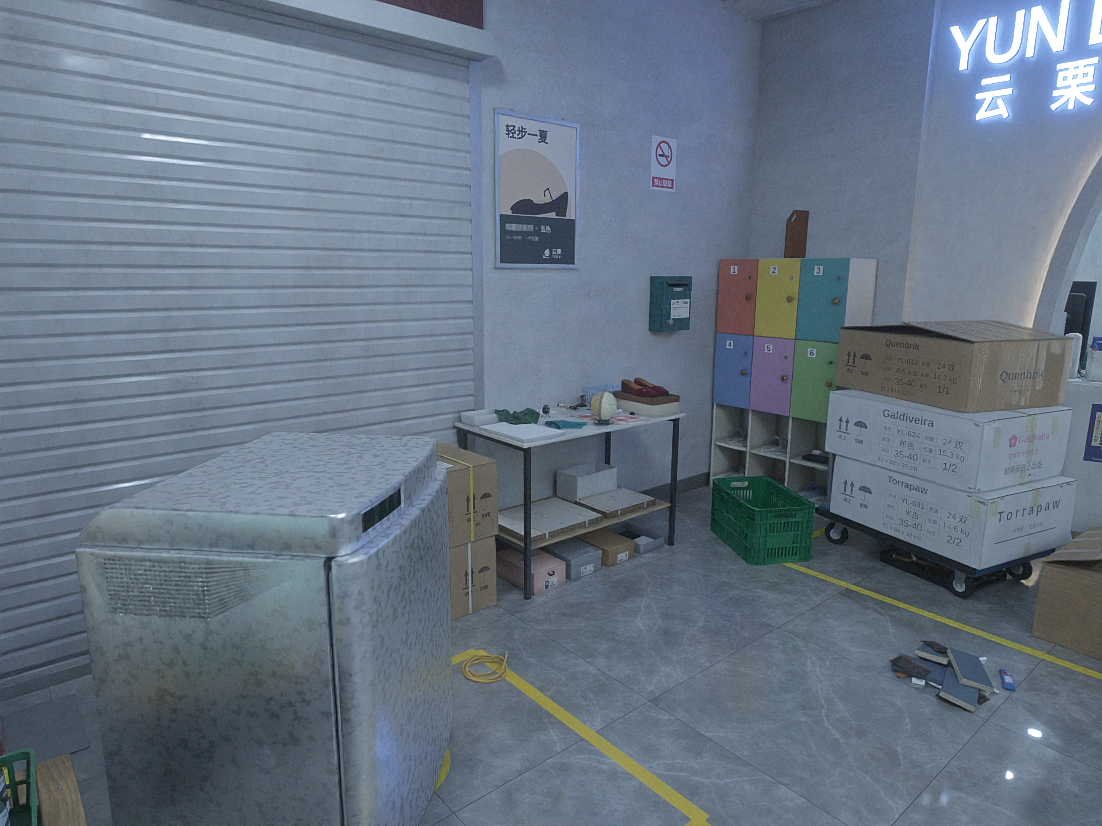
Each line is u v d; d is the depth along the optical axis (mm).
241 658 1508
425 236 3169
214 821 1601
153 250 2480
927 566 3461
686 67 4097
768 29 4458
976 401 3092
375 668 1539
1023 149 3563
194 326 2604
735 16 4307
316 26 2724
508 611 3056
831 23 4145
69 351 2366
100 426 2459
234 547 1472
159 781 1594
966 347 3062
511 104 3357
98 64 2295
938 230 3917
